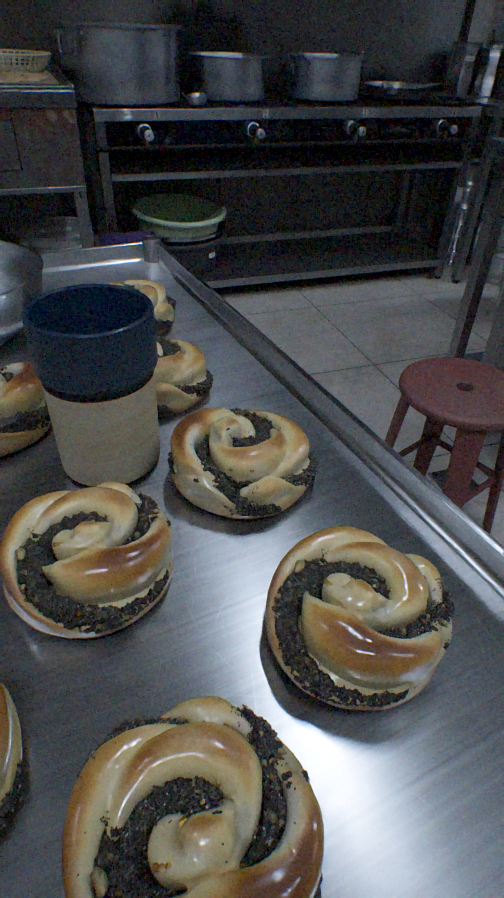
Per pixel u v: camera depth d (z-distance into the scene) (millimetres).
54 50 2400
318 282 3001
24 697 273
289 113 2347
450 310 2764
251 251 3032
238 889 180
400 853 226
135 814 206
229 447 370
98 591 285
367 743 261
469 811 239
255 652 296
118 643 298
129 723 246
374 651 251
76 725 263
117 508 321
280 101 2518
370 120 3017
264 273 2777
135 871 193
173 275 717
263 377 523
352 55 2618
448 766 254
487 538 337
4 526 362
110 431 362
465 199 3065
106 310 386
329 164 2525
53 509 323
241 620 311
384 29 2776
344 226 3330
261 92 2442
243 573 338
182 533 362
